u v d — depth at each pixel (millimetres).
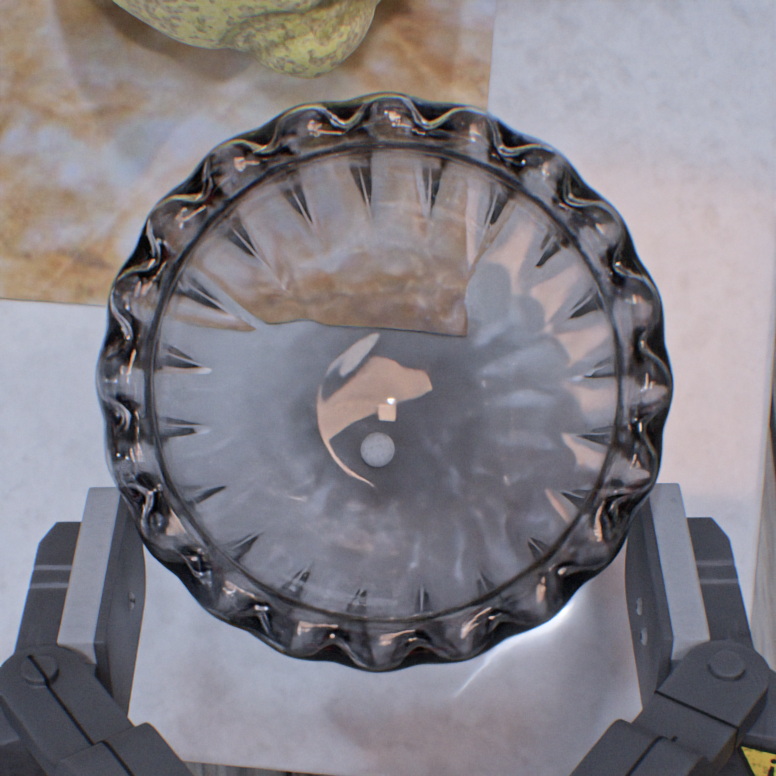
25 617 251
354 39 298
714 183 331
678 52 331
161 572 336
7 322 337
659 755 216
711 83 331
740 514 332
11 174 336
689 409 332
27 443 337
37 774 238
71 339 336
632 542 271
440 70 332
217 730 336
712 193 331
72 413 336
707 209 331
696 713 228
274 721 335
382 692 335
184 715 336
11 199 336
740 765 236
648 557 254
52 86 335
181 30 295
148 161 335
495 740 334
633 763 215
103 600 248
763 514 1244
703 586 254
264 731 336
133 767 215
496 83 333
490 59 332
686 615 244
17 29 335
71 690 233
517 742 334
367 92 333
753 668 234
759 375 331
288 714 335
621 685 333
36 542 337
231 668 336
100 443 336
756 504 332
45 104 335
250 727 336
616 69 332
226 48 334
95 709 230
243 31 293
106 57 335
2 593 337
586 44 332
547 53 332
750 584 332
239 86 334
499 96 333
